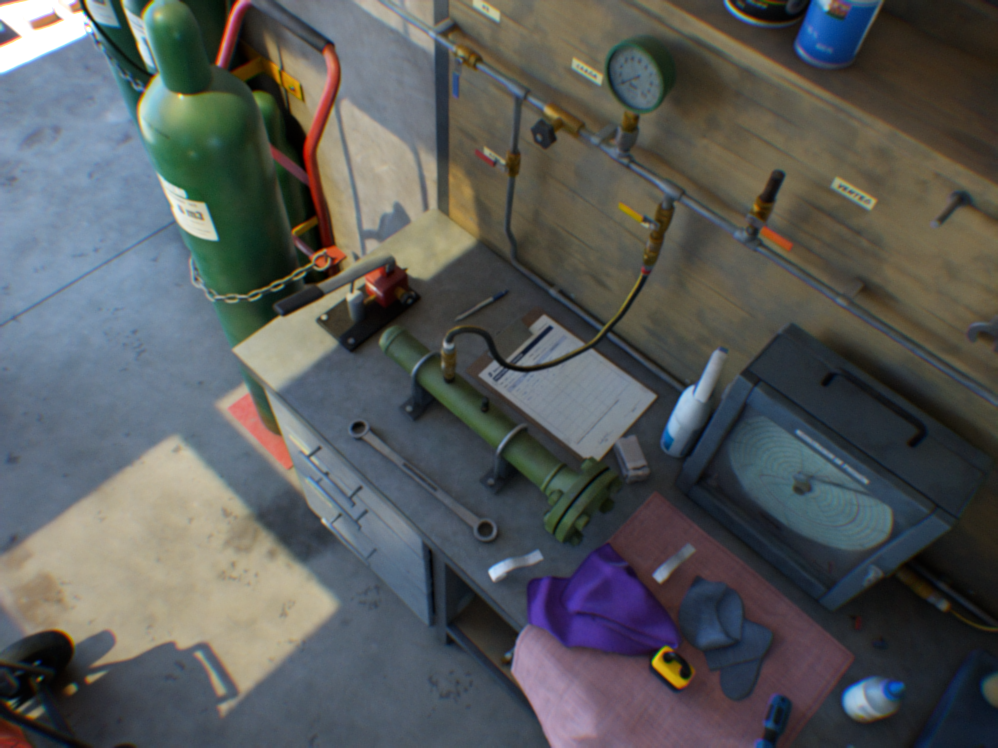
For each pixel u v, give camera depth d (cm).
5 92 324.3
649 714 129.6
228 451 244.9
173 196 162.6
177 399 253.6
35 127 314.7
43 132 313.5
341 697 209.1
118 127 317.1
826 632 138.2
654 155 127.6
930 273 105.9
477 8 135.6
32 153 307.2
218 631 216.4
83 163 305.8
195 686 208.8
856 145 102.1
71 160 306.3
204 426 249.0
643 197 135.3
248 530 231.9
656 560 143.5
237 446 245.9
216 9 192.6
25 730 201.6
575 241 156.4
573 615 137.1
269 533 231.7
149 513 233.1
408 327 168.1
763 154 112.8
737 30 86.5
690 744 127.6
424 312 170.4
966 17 84.5
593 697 130.4
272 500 237.1
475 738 205.5
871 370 123.3
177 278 279.0
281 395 157.8
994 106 81.8
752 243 117.5
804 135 106.4
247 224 168.9
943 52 86.2
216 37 196.3
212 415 251.2
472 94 150.9
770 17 86.0
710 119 115.6
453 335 133.5
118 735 201.9
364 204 219.7
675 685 129.1
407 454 152.4
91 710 204.7
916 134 78.9
